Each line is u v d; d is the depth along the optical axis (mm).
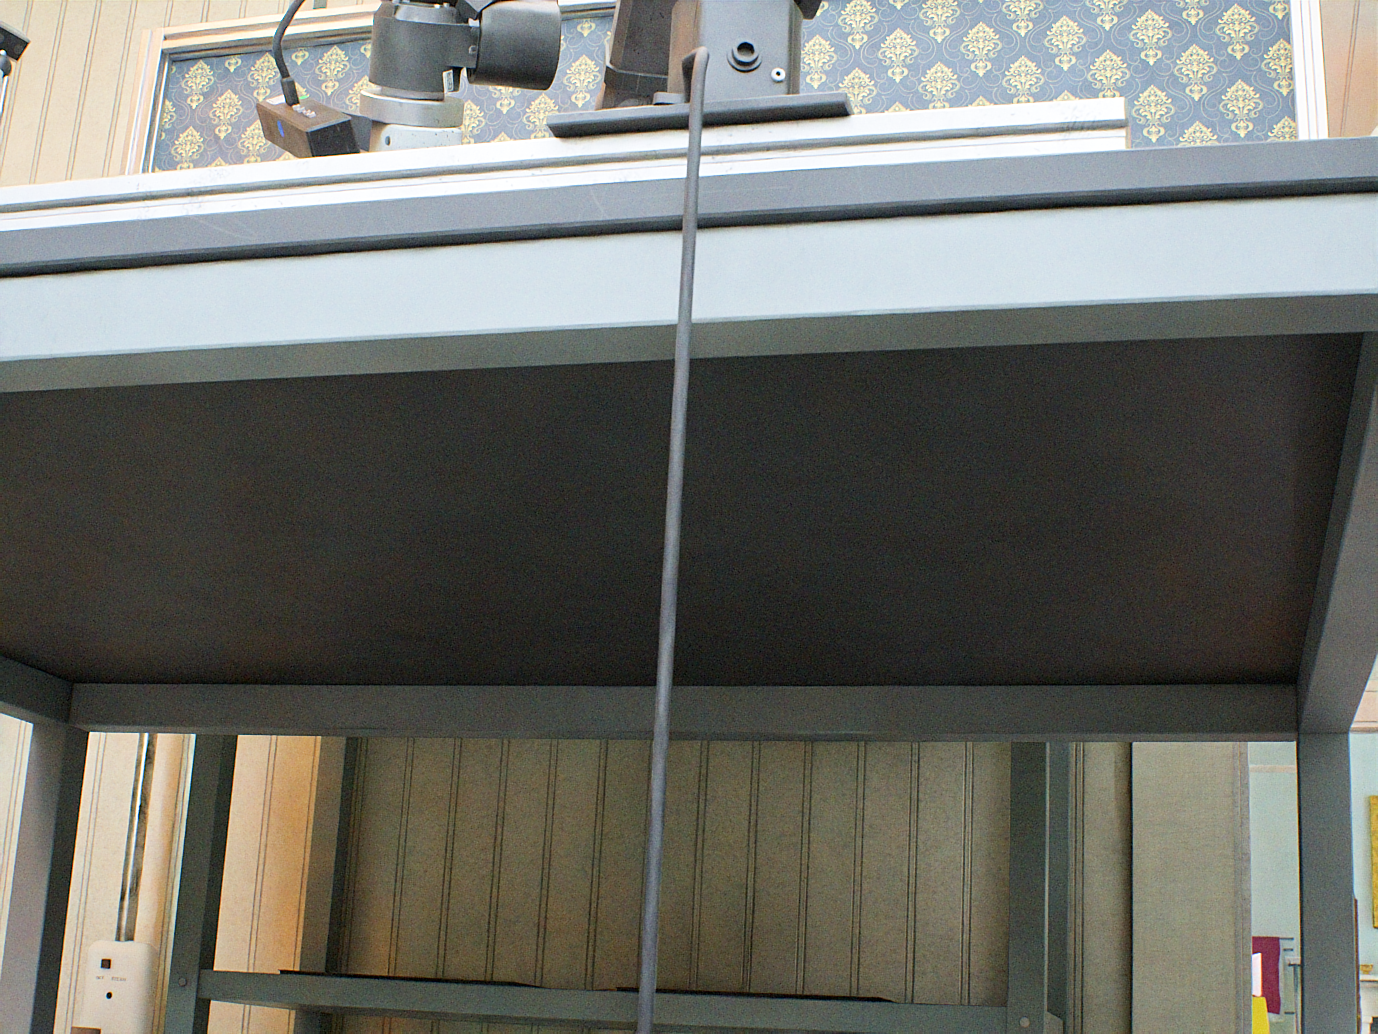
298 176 913
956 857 2237
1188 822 2161
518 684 1870
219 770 2091
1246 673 1659
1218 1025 2090
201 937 2041
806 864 2279
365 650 1756
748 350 865
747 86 871
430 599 1550
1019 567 1363
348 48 2208
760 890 2284
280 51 1211
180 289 909
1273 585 1375
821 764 2309
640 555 1386
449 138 1224
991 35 2004
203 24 2236
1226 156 785
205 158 2216
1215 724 1695
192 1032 2013
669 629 741
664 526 1310
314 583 1520
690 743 2357
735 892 2291
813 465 1165
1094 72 1962
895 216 827
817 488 1209
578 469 1197
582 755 2387
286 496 1289
